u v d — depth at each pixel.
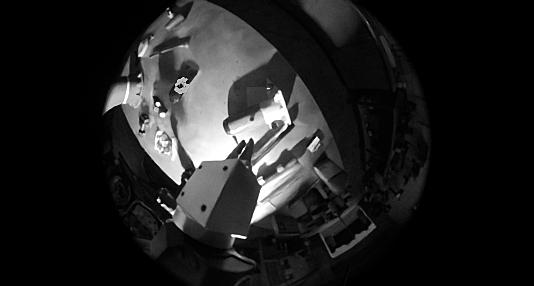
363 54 0.476
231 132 0.292
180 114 0.295
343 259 1.557
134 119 0.223
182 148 0.341
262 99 0.333
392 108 0.521
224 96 0.309
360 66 0.635
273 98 0.276
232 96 0.314
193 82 0.267
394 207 1.076
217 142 0.360
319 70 1.077
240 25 0.210
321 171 0.411
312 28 0.690
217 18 0.173
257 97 0.328
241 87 0.308
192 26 0.159
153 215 0.597
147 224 0.360
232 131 0.290
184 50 0.204
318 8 0.343
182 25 0.136
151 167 1.010
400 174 0.901
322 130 0.414
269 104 0.269
